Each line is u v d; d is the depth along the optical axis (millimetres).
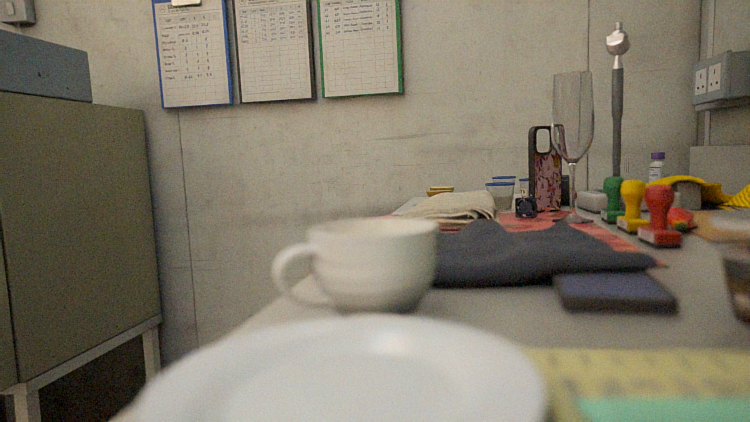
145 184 1552
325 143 1475
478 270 429
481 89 1376
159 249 1616
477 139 1393
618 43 796
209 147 1544
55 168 1226
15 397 1155
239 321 1592
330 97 1434
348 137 1460
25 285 1141
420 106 1412
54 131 1227
